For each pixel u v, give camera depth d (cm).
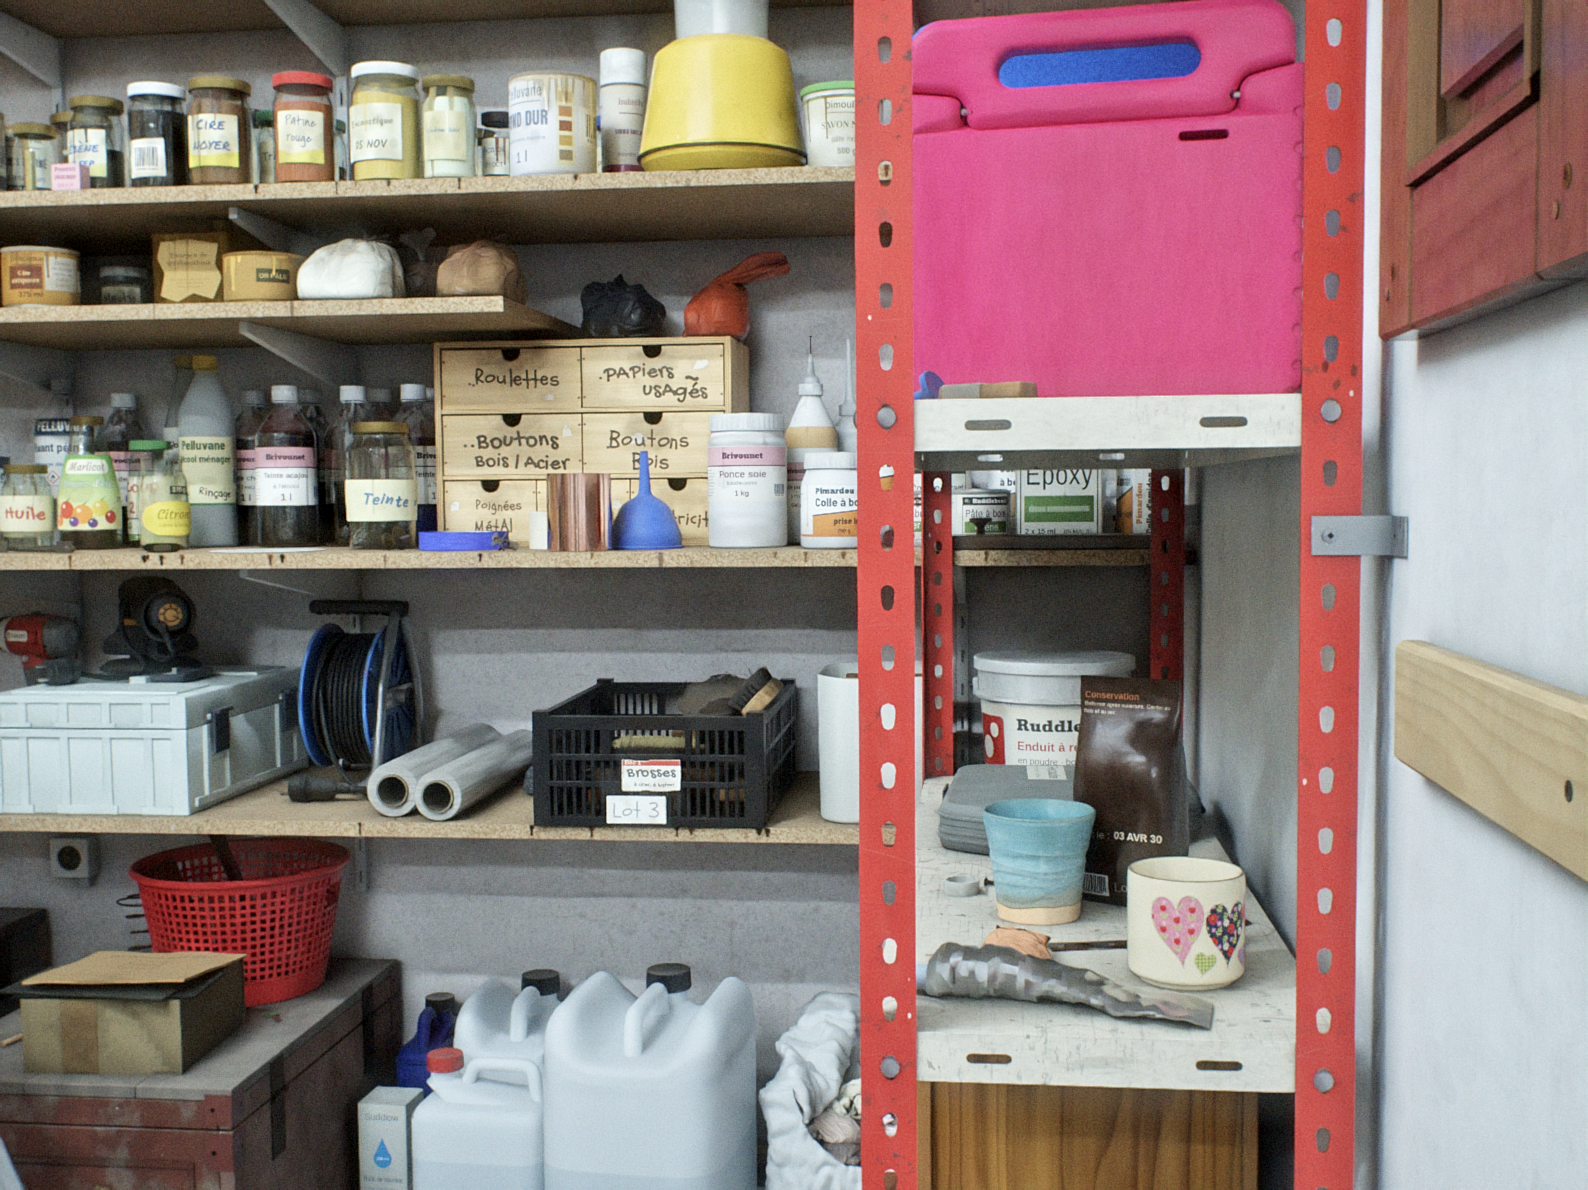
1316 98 101.9
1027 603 250.3
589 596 258.0
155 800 223.3
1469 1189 87.0
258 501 242.3
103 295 244.8
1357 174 101.9
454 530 239.5
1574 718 65.9
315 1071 231.0
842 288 250.6
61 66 261.5
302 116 213.6
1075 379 120.4
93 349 261.5
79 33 258.0
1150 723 140.6
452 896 263.5
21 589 250.9
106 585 267.0
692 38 211.0
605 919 260.9
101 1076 210.4
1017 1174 137.1
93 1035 211.0
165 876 248.2
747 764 210.5
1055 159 119.8
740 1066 220.4
